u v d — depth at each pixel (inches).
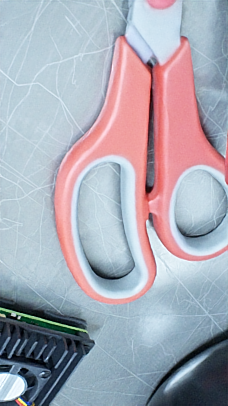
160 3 5.71
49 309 8.03
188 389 8.71
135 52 6.14
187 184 7.60
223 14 6.42
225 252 8.50
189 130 6.66
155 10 5.85
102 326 8.54
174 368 9.67
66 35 6.01
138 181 6.82
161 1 5.69
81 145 6.47
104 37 6.16
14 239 7.21
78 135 6.72
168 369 9.64
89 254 7.72
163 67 6.19
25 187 6.87
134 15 5.82
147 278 7.69
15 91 6.18
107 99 6.33
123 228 7.66
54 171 6.87
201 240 7.97
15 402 7.72
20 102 6.27
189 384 8.76
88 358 8.84
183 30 6.39
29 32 5.86
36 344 7.27
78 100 6.47
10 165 6.65
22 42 5.90
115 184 7.24
